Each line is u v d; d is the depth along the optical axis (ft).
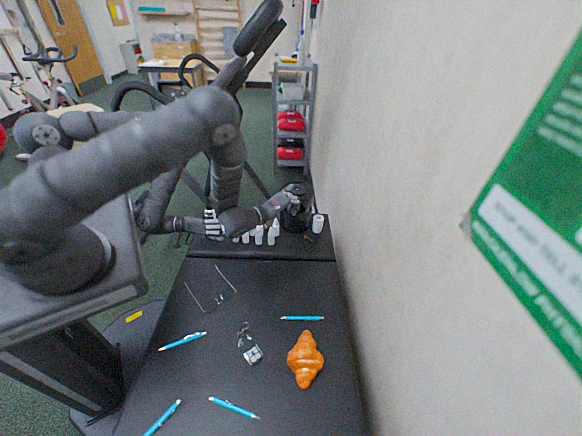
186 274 3.025
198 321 2.583
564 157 0.918
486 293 1.274
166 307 2.692
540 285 1.001
